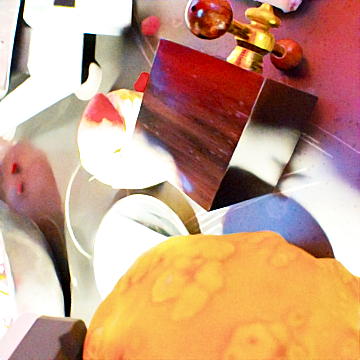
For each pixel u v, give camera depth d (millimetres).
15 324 57
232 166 128
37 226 334
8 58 202
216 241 52
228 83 121
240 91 117
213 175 132
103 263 240
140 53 265
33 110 317
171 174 150
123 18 246
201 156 135
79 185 311
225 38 210
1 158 466
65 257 323
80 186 310
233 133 122
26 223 300
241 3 202
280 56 163
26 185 395
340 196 158
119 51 285
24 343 52
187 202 223
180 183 146
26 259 259
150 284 50
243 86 116
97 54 308
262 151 141
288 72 180
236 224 197
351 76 155
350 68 156
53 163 349
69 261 317
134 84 267
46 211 354
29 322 58
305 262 52
